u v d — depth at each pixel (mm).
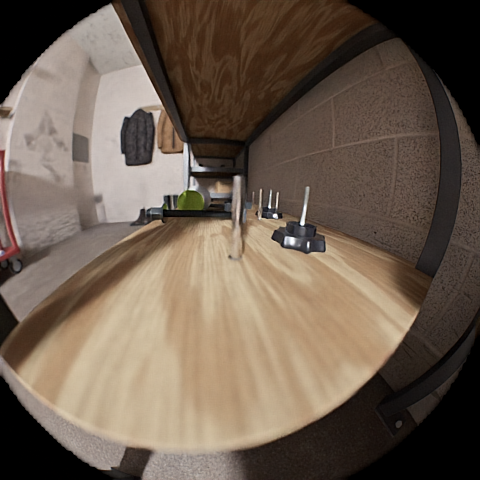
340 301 81
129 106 1121
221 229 266
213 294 94
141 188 1605
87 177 1258
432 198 89
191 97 421
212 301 88
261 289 101
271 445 77
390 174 170
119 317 63
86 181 1254
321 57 149
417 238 128
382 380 116
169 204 1666
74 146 891
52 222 746
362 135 209
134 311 70
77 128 832
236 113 570
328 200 378
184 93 387
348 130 244
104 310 64
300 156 485
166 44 139
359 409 86
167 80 279
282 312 78
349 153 266
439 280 76
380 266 124
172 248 170
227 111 553
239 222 128
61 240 868
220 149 1340
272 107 482
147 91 1089
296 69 227
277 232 203
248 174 1210
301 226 189
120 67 752
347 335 53
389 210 189
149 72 231
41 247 614
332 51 113
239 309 81
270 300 89
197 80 317
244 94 407
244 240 209
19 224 372
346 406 106
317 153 391
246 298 91
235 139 953
